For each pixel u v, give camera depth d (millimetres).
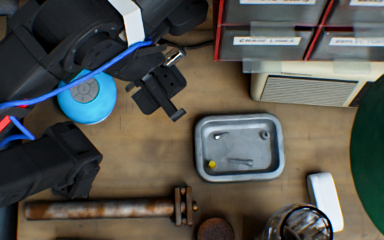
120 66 645
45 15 539
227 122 951
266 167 943
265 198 934
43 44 557
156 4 600
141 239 919
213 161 931
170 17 666
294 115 968
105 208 903
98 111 921
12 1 952
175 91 716
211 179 920
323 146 955
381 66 832
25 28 539
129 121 968
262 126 959
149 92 723
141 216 907
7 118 557
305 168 946
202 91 980
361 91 881
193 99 976
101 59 573
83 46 542
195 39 1003
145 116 970
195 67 990
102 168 948
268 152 949
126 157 952
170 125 965
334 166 946
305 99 931
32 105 572
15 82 537
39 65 537
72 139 825
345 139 957
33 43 536
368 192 404
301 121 966
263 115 946
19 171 724
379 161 386
